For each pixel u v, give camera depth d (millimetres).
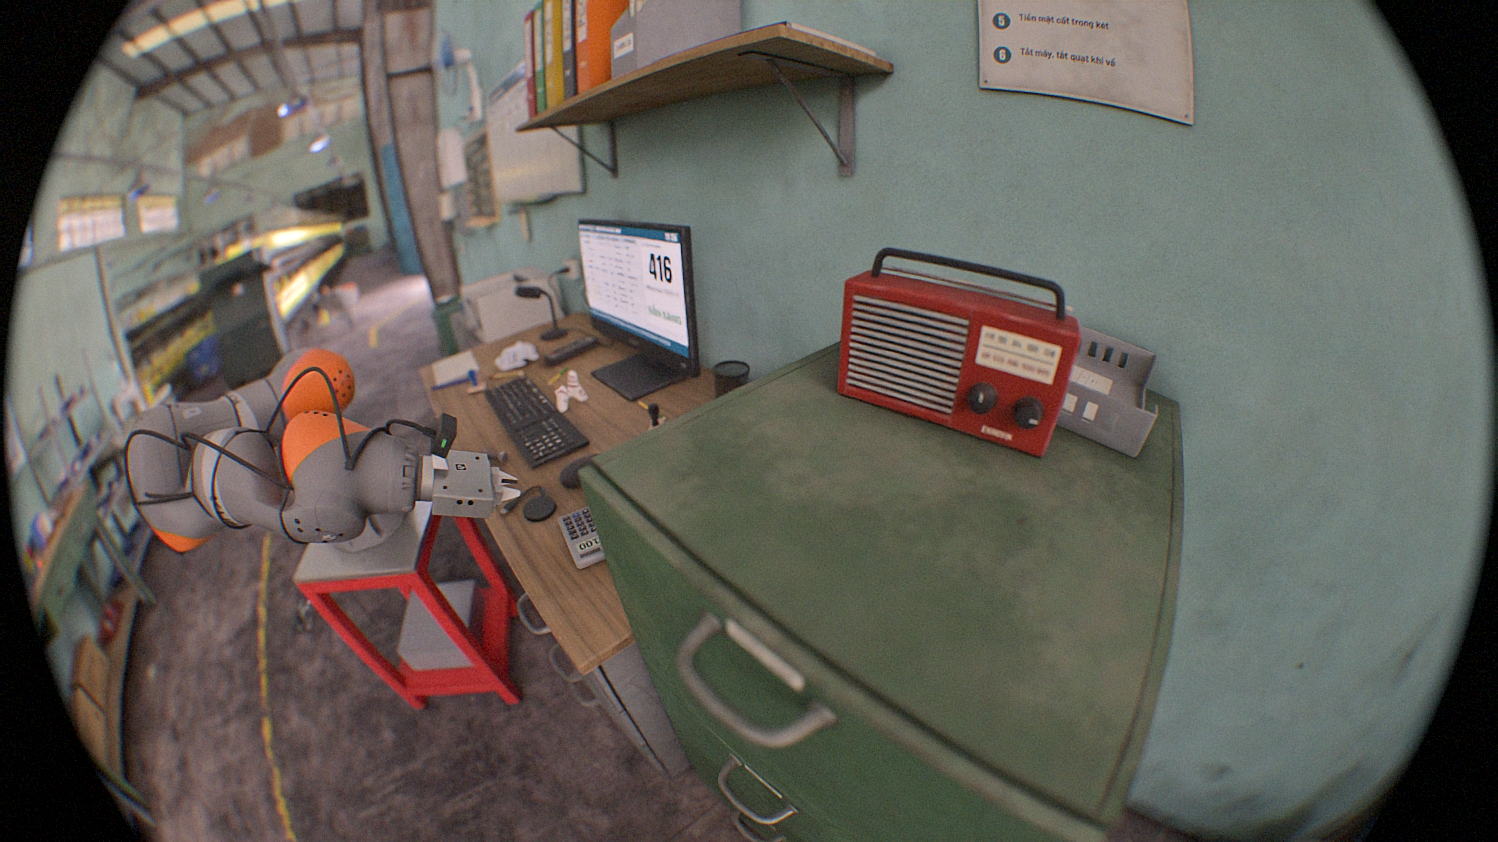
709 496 348
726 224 985
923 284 404
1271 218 266
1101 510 306
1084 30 341
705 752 596
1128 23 290
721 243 1022
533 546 682
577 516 728
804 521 322
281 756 627
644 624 444
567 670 1194
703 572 288
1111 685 180
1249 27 155
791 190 822
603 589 616
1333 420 252
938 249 665
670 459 389
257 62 5608
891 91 594
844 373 460
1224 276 352
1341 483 245
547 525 725
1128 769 133
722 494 349
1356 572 208
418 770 805
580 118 993
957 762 168
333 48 7842
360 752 783
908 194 661
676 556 300
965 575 270
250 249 2728
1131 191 412
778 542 305
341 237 12113
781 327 991
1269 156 233
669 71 579
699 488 356
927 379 407
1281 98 175
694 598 293
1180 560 244
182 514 272
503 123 1710
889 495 342
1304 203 215
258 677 832
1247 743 363
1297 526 318
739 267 1011
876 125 642
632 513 336
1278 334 308
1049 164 481
